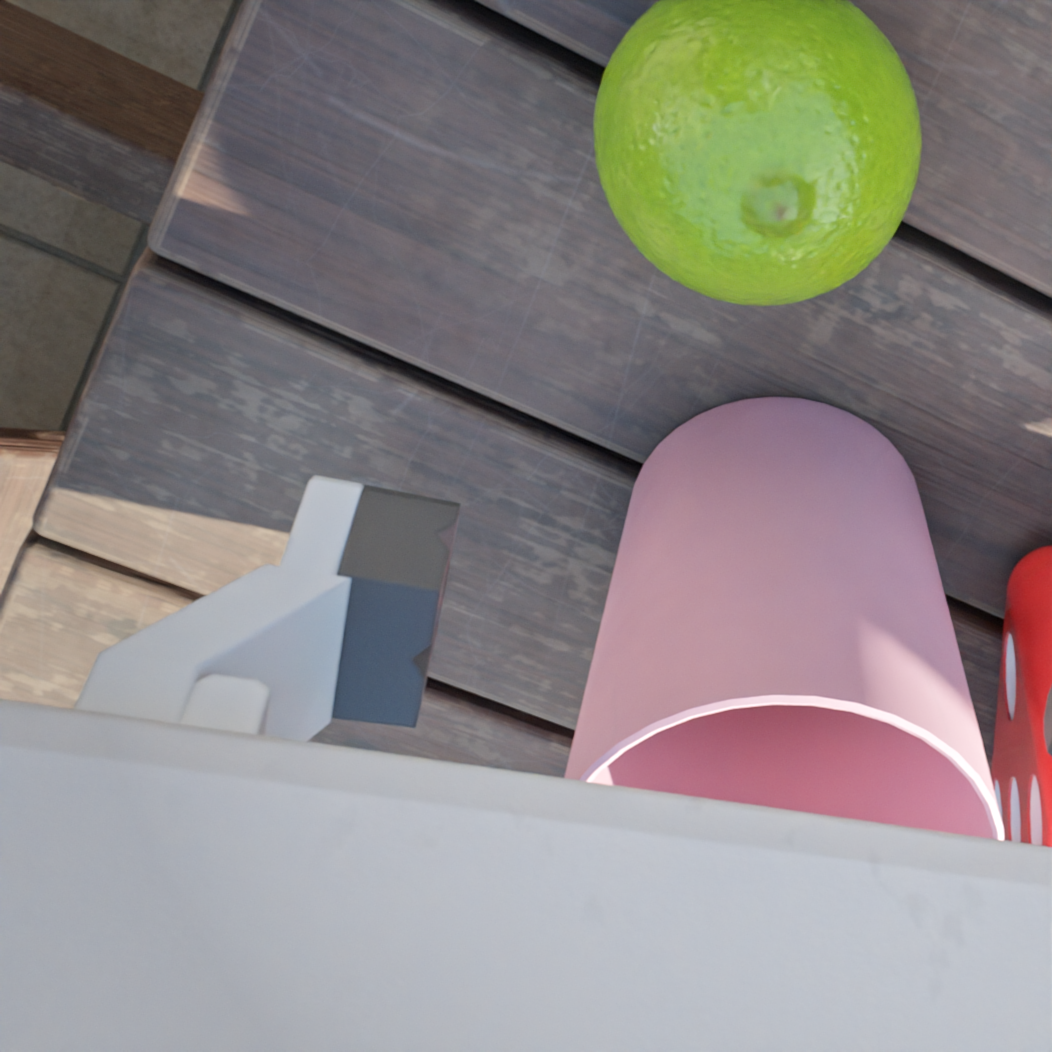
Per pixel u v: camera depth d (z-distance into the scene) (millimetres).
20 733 126
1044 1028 132
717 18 273
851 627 293
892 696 282
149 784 125
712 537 315
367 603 166
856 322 352
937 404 364
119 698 142
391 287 338
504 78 317
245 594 157
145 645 147
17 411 1175
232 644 150
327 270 335
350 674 170
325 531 168
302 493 363
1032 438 371
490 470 364
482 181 328
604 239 336
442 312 342
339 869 124
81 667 383
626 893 130
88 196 773
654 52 274
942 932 137
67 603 373
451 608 383
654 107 271
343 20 308
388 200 328
